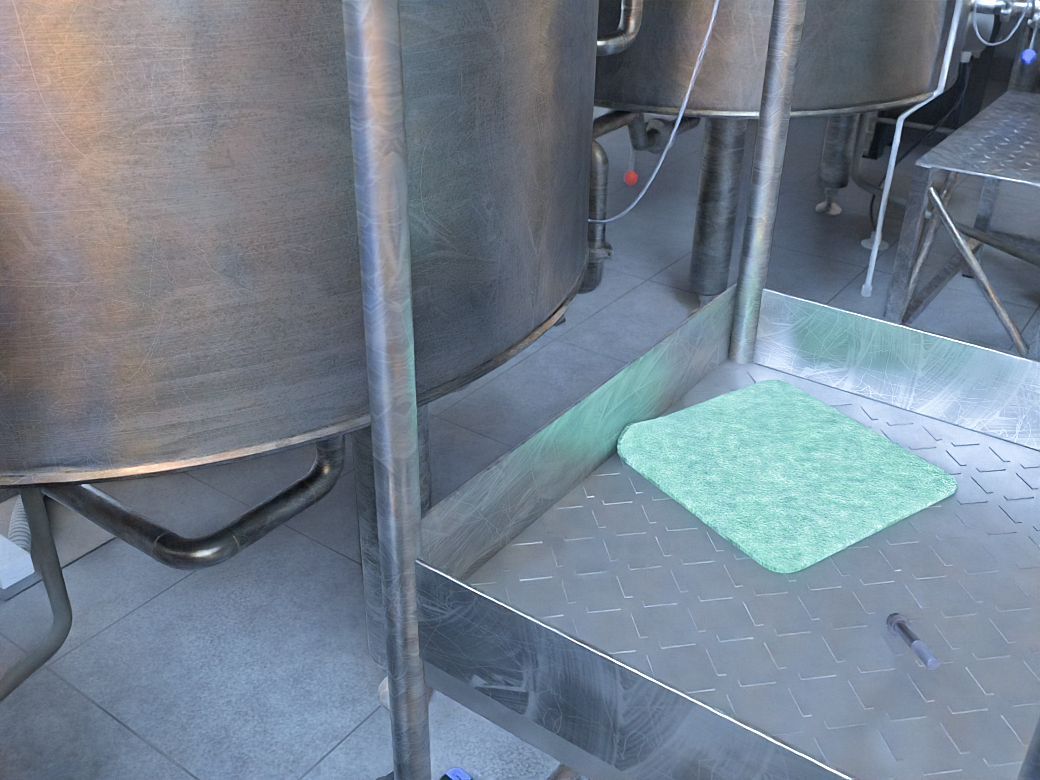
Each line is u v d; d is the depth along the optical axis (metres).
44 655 1.195
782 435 1.015
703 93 1.992
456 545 0.798
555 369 2.101
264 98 0.810
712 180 2.117
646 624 0.785
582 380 2.062
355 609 1.470
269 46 0.795
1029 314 2.363
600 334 2.242
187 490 1.716
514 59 0.972
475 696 0.735
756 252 1.089
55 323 0.836
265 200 0.847
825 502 0.918
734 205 2.151
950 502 0.930
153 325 0.858
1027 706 0.720
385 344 0.619
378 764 1.234
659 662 0.751
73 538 1.594
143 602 1.476
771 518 0.896
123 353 0.861
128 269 0.829
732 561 0.852
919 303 2.155
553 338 2.222
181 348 0.875
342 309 0.930
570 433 0.900
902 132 3.321
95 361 0.858
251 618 1.450
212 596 1.489
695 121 2.417
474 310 1.045
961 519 0.906
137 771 1.221
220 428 0.924
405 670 0.750
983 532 0.892
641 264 2.587
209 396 0.905
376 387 0.637
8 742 1.256
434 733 1.277
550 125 1.068
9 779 1.209
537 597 0.810
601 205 2.000
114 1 0.736
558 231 1.155
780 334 1.123
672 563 0.849
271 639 1.415
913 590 0.823
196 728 1.278
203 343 0.880
